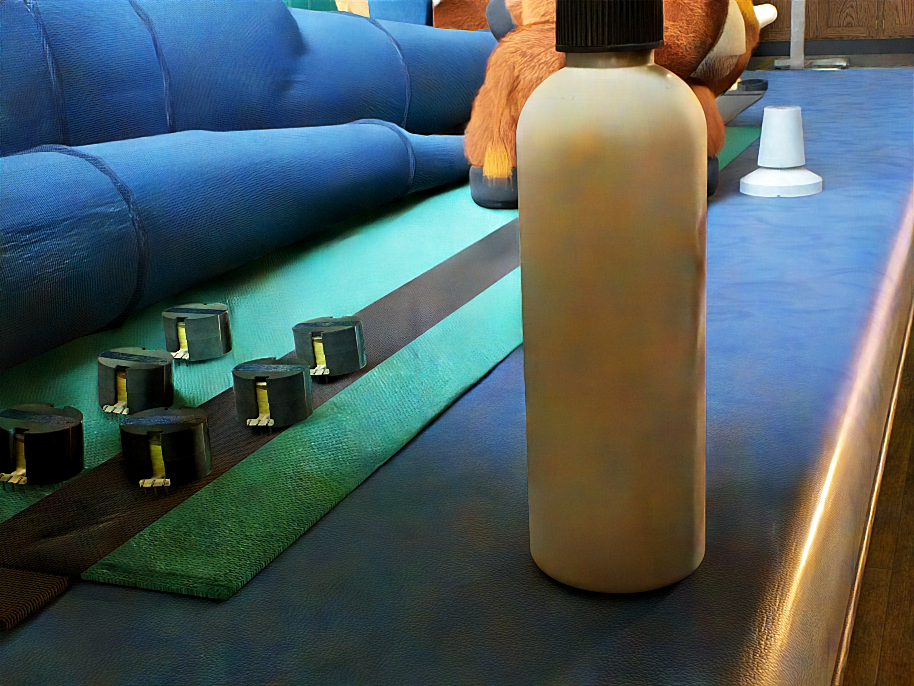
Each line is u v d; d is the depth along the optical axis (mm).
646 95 333
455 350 603
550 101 339
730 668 331
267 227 756
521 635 349
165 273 658
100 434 514
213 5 905
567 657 337
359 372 577
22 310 554
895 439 1859
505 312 664
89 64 768
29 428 459
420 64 1230
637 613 358
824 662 374
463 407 532
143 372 525
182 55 870
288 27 979
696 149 341
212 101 896
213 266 713
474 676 331
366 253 818
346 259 804
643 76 337
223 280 765
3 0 708
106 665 345
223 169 713
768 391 533
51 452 459
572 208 338
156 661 345
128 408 525
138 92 822
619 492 356
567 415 355
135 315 695
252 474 465
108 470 476
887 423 635
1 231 543
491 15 1217
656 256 340
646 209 336
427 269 767
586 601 366
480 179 934
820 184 959
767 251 780
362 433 501
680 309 348
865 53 8395
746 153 1160
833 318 633
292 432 506
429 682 329
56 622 369
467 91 1362
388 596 375
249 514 431
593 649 341
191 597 380
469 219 911
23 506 447
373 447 486
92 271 596
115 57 798
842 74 1829
